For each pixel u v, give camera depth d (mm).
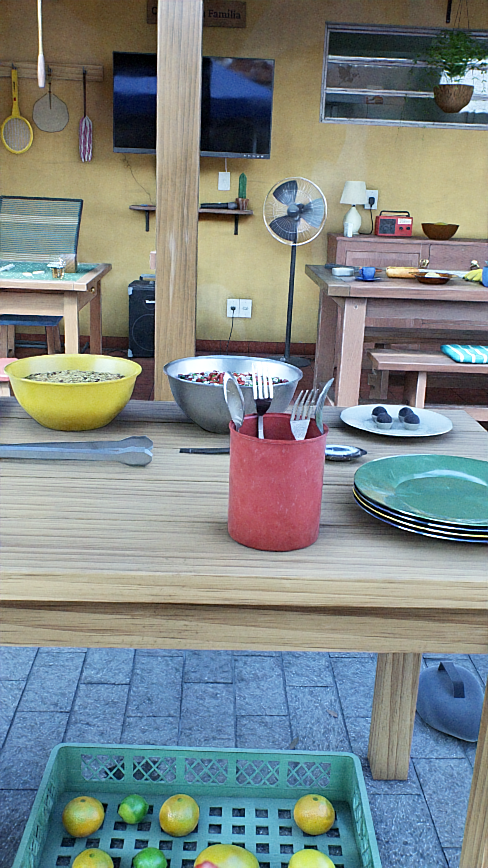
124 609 917
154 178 5430
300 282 5667
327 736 1776
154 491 1066
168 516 988
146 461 1144
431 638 942
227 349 5788
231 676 1977
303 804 1486
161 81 2588
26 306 3227
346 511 1027
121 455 1143
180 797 1480
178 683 1941
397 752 1631
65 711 1822
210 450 1223
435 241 5171
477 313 3462
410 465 1106
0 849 1442
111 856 1428
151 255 2884
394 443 1312
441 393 4863
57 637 924
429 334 4151
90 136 5277
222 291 5667
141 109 4955
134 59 4872
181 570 851
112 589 846
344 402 3525
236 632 930
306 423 871
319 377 4259
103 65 5216
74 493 1048
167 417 1401
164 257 2750
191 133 2637
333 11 5170
